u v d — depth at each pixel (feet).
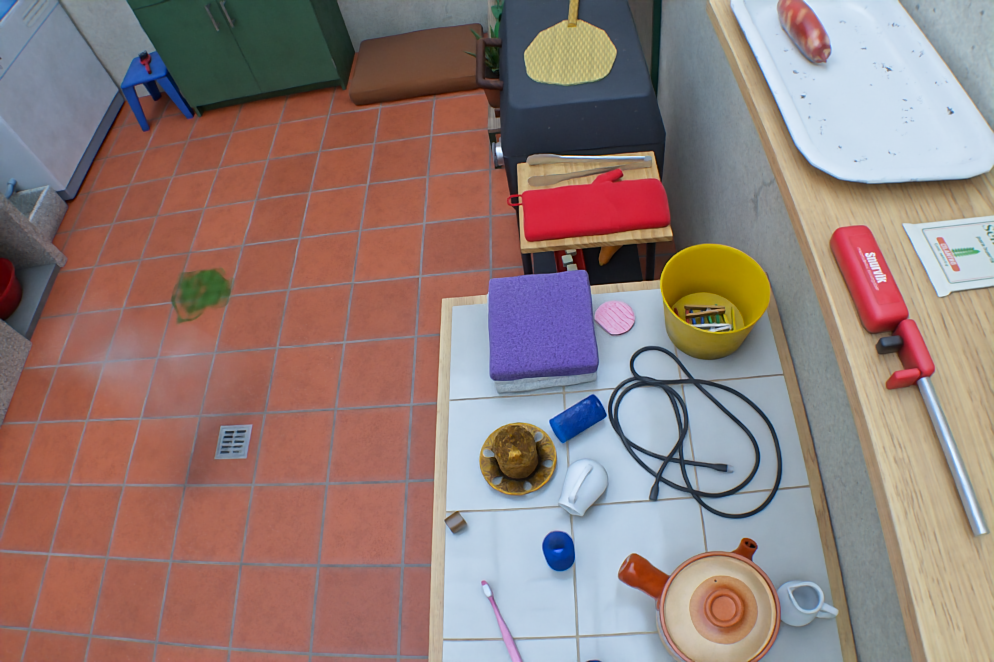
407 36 9.588
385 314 7.124
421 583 5.499
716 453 3.215
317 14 8.410
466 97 8.975
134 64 9.549
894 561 1.099
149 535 6.097
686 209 6.174
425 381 6.593
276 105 9.653
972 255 1.369
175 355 7.289
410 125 8.822
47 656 5.521
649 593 2.612
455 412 3.574
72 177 9.220
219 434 6.620
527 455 3.099
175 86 9.476
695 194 5.681
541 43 4.554
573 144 4.400
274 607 5.548
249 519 6.052
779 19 1.961
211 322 7.468
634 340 3.643
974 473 1.118
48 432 6.984
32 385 7.418
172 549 5.983
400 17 9.568
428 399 6.477
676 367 3.512
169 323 7.573
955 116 1.570
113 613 5.690
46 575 5.995
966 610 0.994
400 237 7.704
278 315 7.358
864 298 1.301
